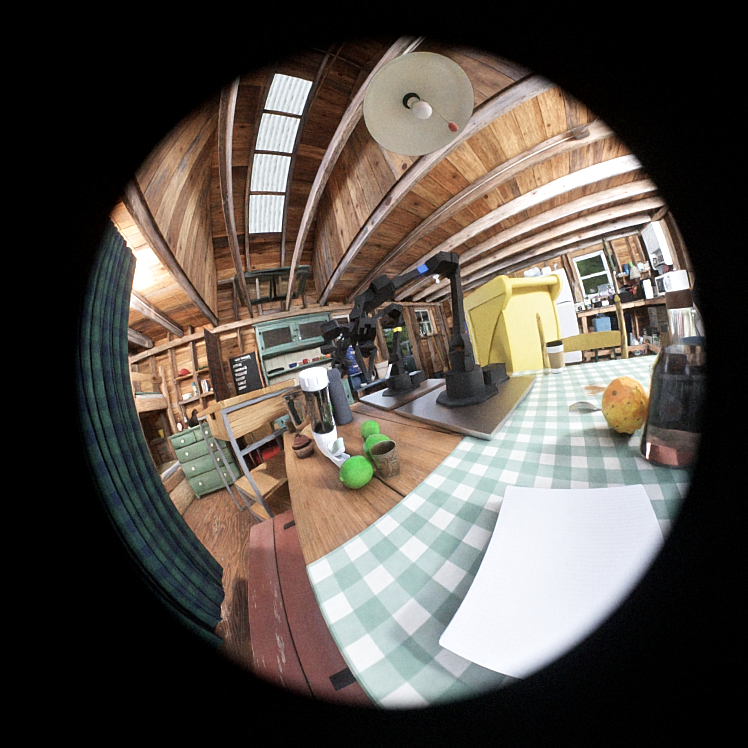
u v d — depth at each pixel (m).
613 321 1.323
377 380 3.093
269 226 1.741
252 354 2.023
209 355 1.350
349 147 1.051
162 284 0.602
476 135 0.456
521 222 1.431
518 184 0.835
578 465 0.126
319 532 0.169
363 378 3.005
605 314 1.699
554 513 0.083
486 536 0.116
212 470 1.208
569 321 1.922
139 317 0.572
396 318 0.920
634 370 0.176
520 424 0.280
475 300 1.325
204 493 1.068
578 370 0.363
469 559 0.099
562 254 1.997
